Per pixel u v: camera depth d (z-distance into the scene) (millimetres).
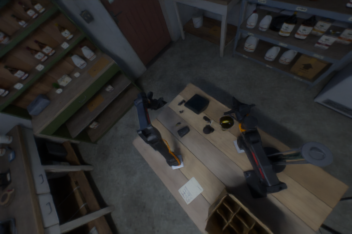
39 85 1632
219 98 2005
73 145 2450
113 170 2040
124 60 2218
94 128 2296
